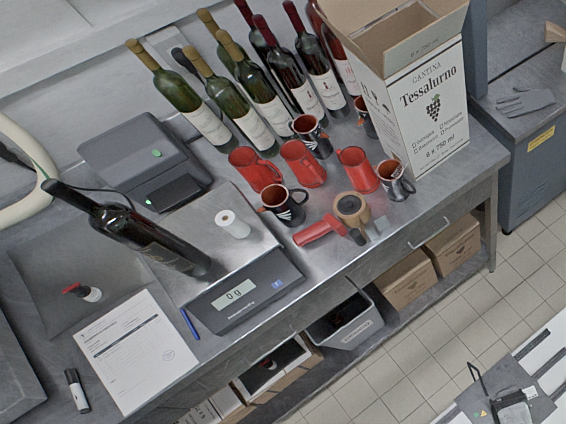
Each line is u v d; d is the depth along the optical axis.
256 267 0.883
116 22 0.816
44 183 0.573
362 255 0.986
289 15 0.856
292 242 0.986
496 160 1.099
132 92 0.935
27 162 0.900
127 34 0.840
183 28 0.910
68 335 0.885
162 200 0.932
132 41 0.786
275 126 1.015
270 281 0.897
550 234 2.060
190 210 0.906
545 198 1.914
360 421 1.708
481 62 1.179
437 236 1.528
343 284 1.052
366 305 1.670
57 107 0.865
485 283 1.950
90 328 0.890
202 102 0.938
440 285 1.720
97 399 0.842
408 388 1.764
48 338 0.877
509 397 0.712
